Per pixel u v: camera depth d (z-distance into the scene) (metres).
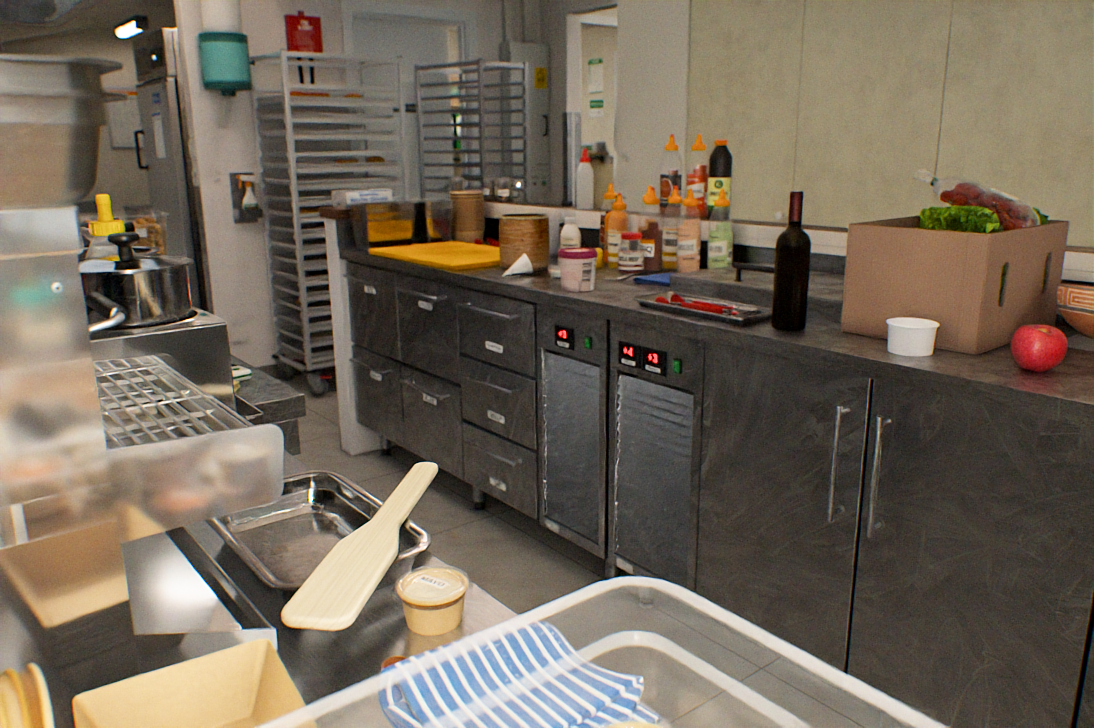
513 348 2.618
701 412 2.046
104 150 6.310
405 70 5.168
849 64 3.269
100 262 0.955
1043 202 2.810
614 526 2.379
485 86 5.105
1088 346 1.709
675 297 2.156
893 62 3.132
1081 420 1.357
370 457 3.658
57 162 0.494
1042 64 2.745
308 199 4.343
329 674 0.675
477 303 2.737
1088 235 2.721
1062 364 1.578
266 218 4.607
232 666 0.574
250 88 4.319
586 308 2.278
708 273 2.365
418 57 5.225
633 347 2.184
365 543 0.784
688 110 3.934
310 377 4.496
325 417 4.201
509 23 5.366
